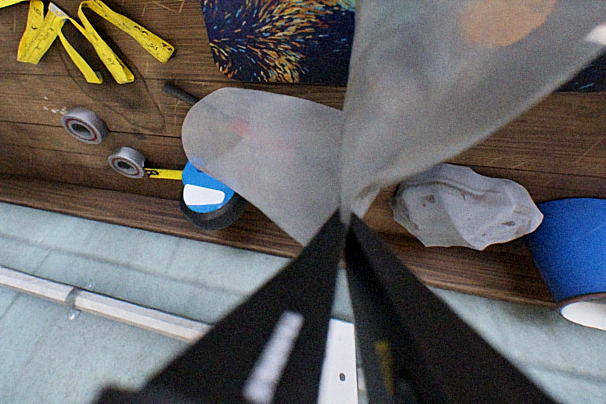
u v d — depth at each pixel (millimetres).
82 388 289
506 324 289
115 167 373
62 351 315
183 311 332
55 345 321
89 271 381
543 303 284
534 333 281
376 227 352
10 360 315
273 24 193
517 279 301
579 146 206
